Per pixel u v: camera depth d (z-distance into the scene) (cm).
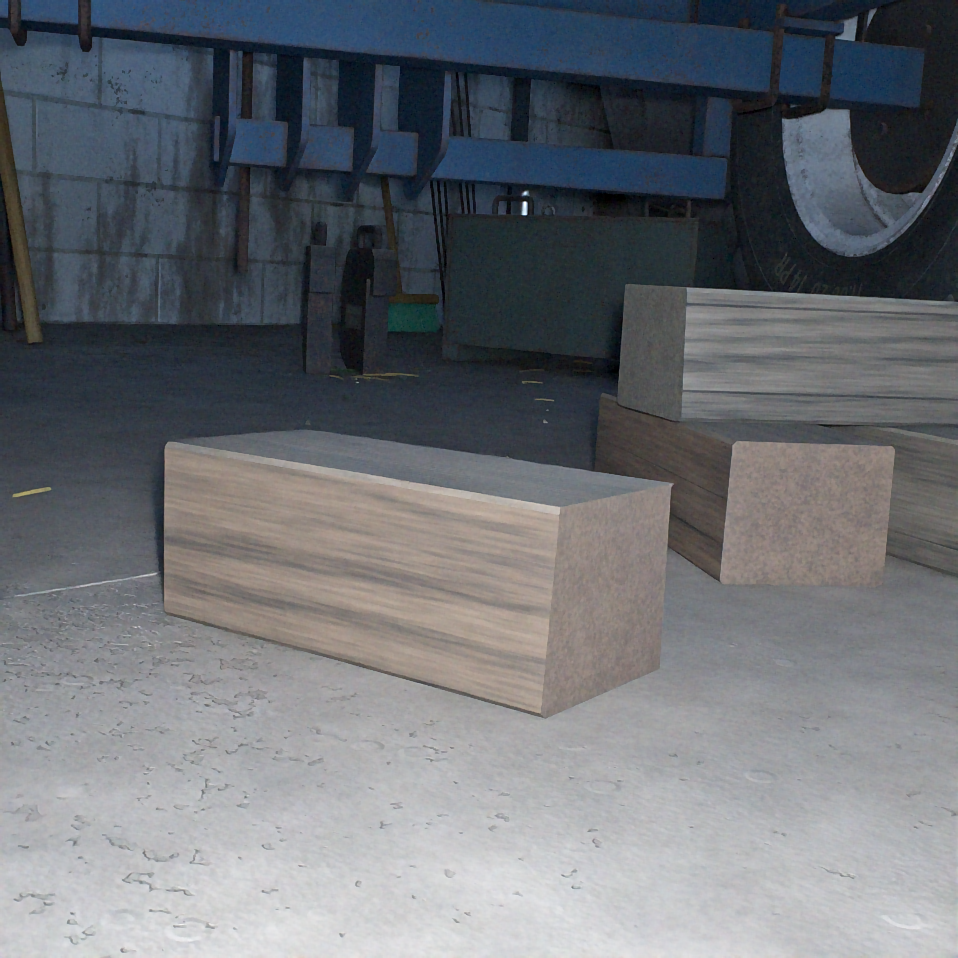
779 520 91.4
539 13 190.6
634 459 111.8
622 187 224.7
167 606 75.5
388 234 423.2
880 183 219.2
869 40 222.6
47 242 362.3
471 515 62.8
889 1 182.4
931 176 206.7
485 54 189.5
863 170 224.4
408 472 68.0
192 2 178.1
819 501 91.7
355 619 67.7
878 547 93.1
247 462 70.9
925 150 206.9
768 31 200.4
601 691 66.0
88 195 369.7
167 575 75.3
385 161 213.6
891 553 104.4
